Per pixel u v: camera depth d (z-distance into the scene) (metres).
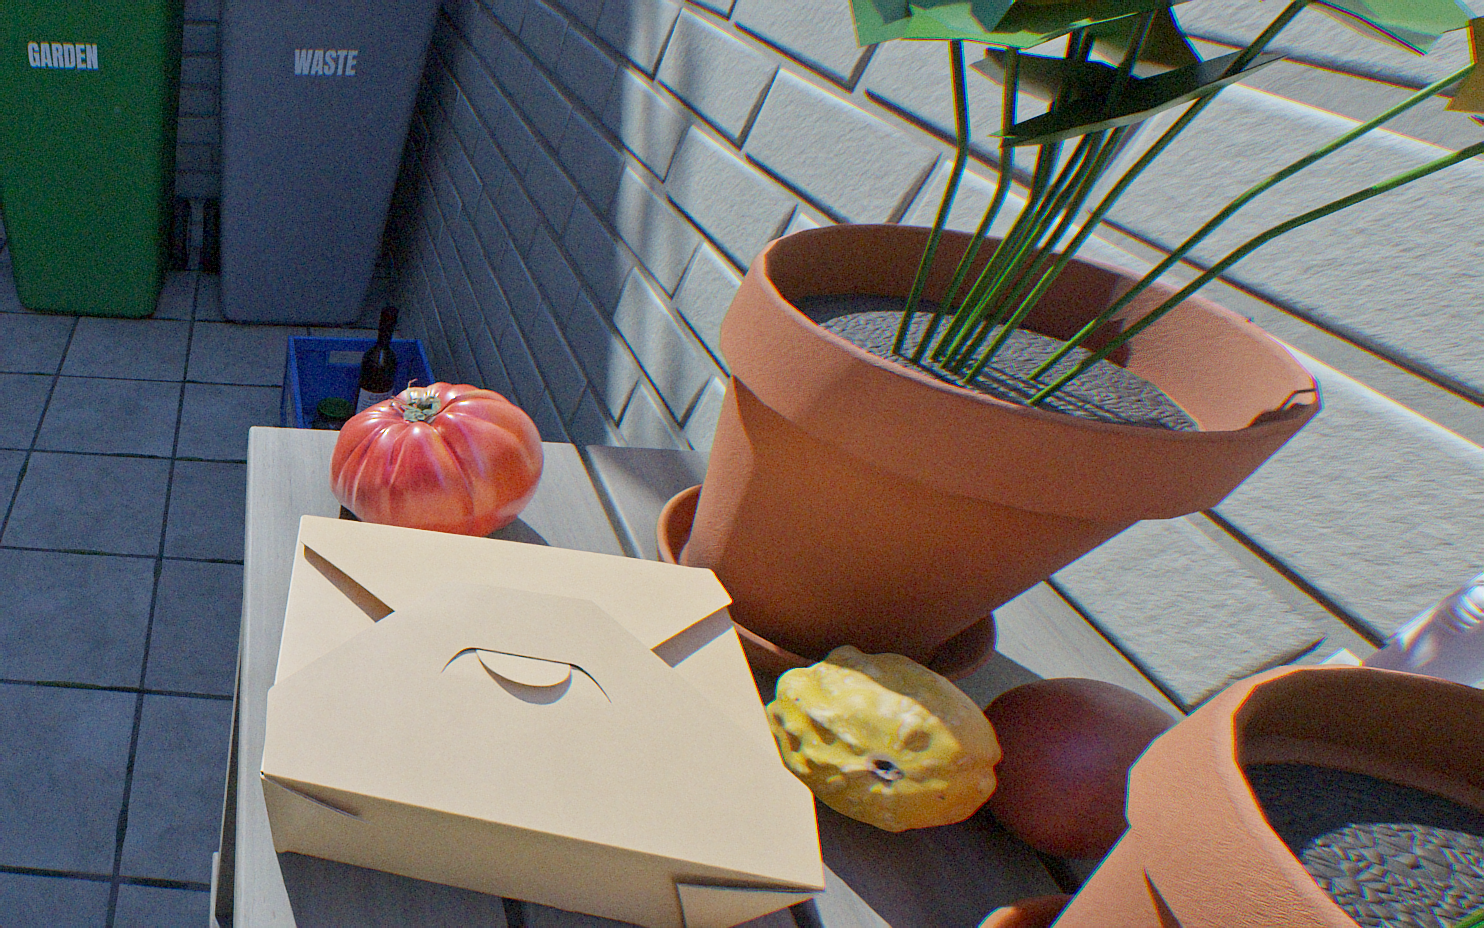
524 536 0.459
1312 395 0.272
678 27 0.856
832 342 0.300
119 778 1.207
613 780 0.270
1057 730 0.306
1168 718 0.302
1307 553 0.335
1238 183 0.367
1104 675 0.389
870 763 0.302
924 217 0.533
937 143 0.531
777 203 0.680
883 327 0.362
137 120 1.849
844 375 0.298
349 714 0.287
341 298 2.128
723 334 0.362
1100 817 0.291
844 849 0.325
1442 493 0.300
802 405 0.314
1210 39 0.383
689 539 0.437
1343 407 0.327
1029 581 0.324
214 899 0.874
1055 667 0.392
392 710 0.287
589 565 0.346
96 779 1.205
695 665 0.308
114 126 1.865
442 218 1.810
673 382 0.823
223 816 0.756
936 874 0.318
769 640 0.389
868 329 0.361
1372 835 0.214
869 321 0.366
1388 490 0.313
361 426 0.441
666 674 0.293
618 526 0.474
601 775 0.271
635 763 0.273
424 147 2.031
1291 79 0.353
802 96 0.657
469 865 0.295
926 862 0.321
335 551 0.348
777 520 0.353
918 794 0.293
